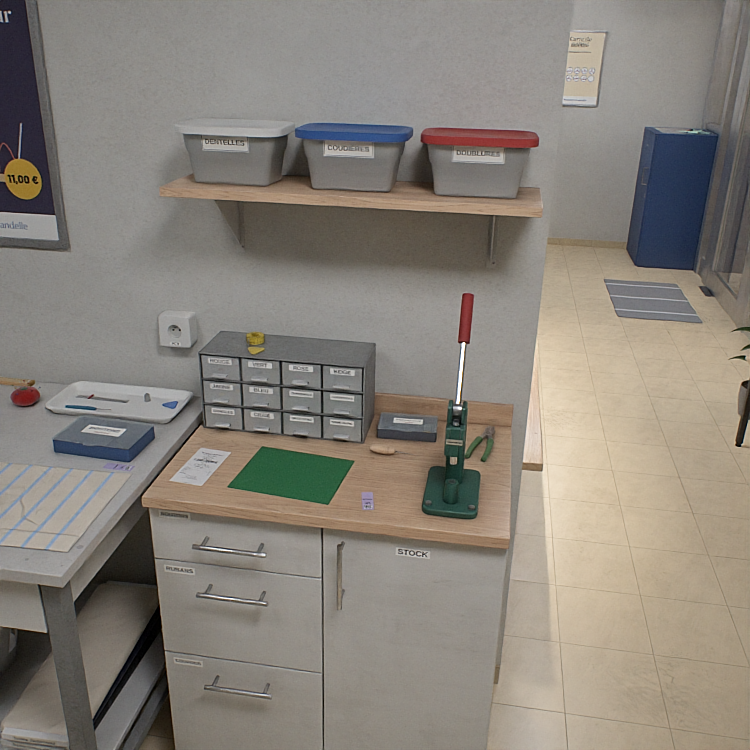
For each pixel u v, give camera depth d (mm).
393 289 1980
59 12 1852
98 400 2134
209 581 1796
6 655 2100
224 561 1766
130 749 1923
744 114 5822
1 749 1894
